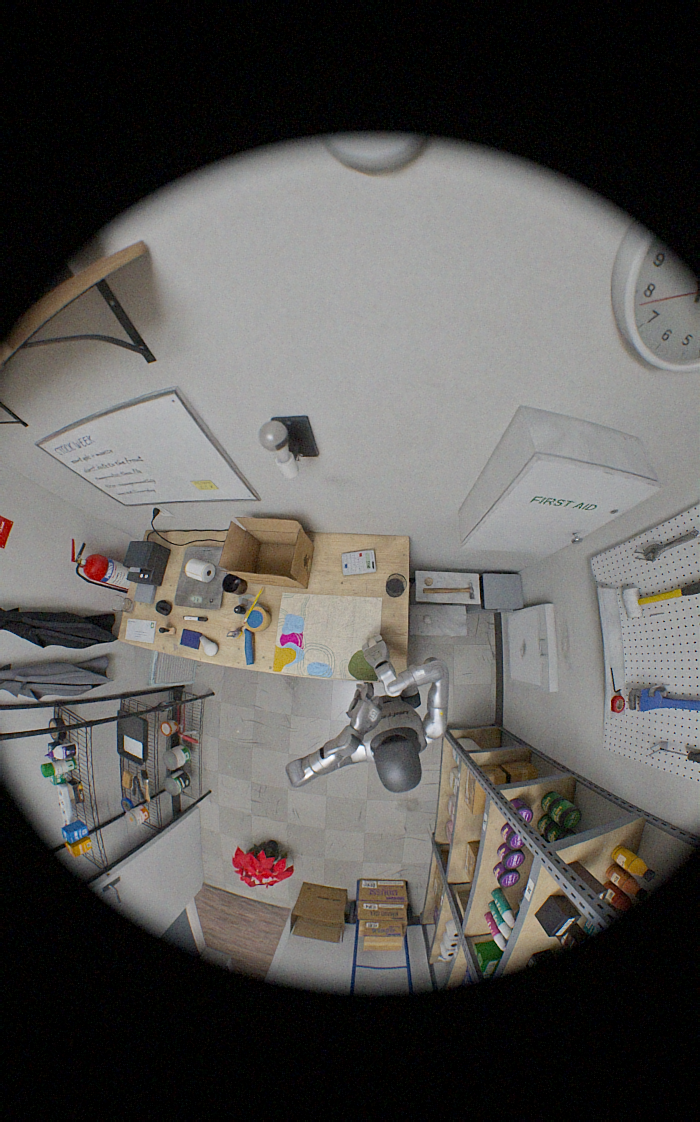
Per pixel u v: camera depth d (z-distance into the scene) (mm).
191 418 476
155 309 237
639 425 387
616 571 756
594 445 398
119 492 763
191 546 1116
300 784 537
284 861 1102
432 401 455
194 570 953
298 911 887
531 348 313
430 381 411
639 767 489
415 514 920
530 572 1415
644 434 403
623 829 371
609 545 816
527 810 665
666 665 496
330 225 173
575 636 981
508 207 126
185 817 1200
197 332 298
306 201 140
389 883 1166
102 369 306
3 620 457
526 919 299
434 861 1193
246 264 210
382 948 643
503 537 711
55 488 689
